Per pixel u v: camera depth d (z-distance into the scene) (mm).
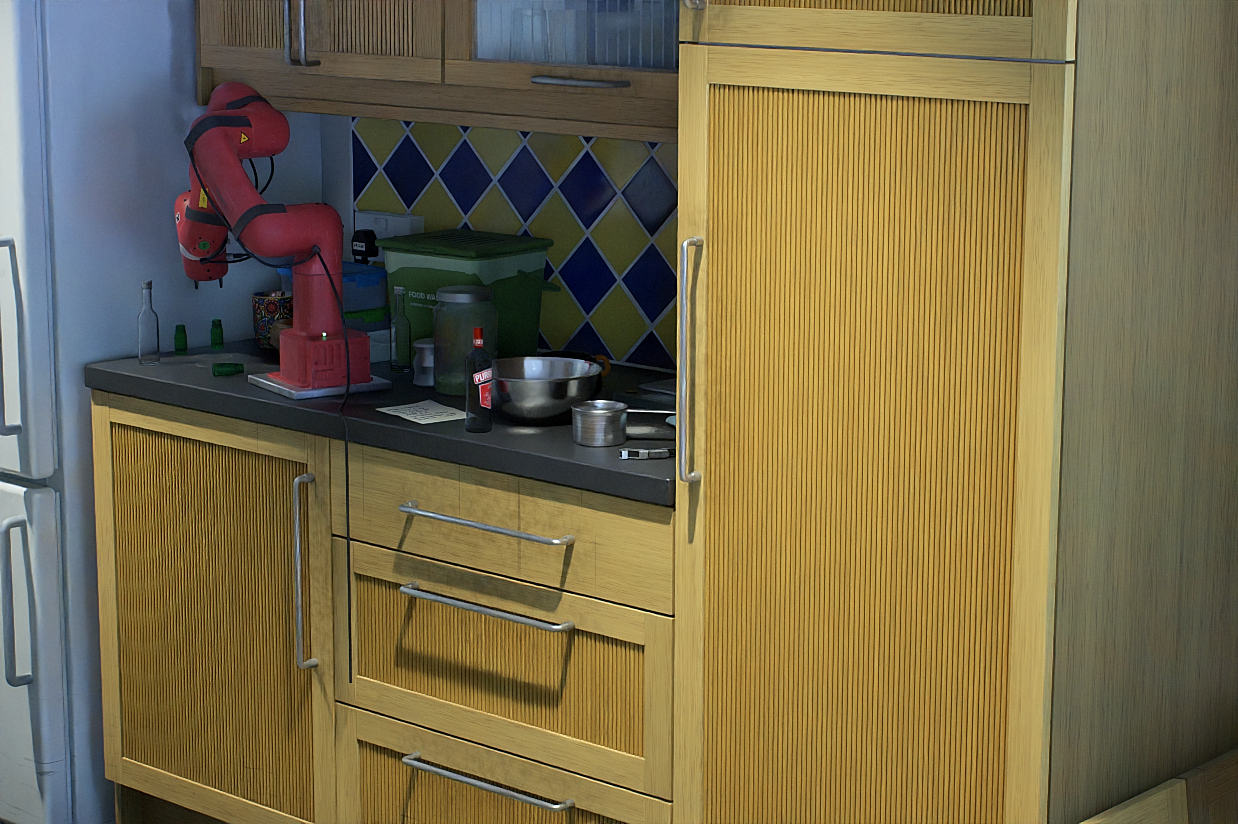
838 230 3316
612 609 3672
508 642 3830
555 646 3764
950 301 3217
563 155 4430
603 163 4371
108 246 4466
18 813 4591
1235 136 3373
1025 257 3130
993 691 3258
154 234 4537
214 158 4106
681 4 3430
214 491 4236
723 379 3480
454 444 3821
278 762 4227
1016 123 3116
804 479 3412
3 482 4493
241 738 4282
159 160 4524
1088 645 3265
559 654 3761
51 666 4496
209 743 4341
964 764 3305
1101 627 3283
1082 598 3239
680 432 3489
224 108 4240
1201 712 3511
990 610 3243
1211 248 3365
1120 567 3299
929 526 3290
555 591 3742
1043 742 3218
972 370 3212
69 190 4390
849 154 3288
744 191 3409
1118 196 3177
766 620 3490
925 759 3344
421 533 3914
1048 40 3065
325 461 4036
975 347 3202
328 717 4119
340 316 4171
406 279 4337
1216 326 3402
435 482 3877
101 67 4406
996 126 3138
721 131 3421
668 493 3556
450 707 3926
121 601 4451
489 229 4573
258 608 4206
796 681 3470
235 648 4258
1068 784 3273
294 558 4065
